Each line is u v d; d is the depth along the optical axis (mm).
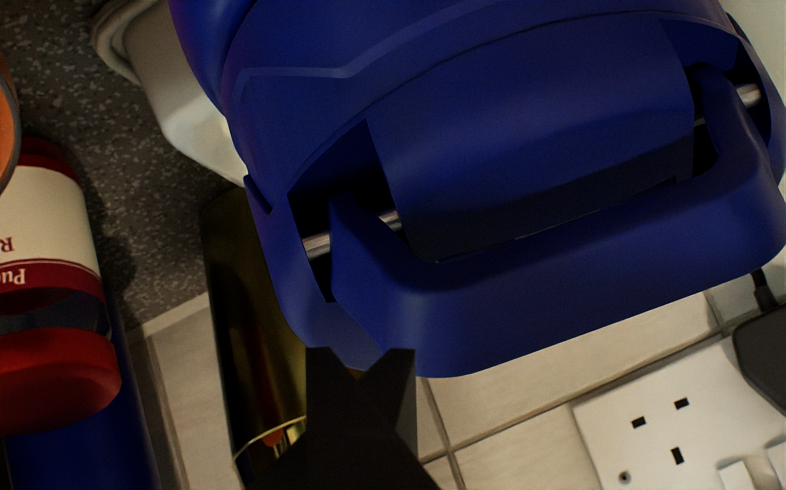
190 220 594
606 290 111
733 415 530
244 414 525
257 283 547
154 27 429
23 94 464
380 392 67
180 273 640
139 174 542
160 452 655
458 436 589
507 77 115
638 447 543
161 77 424
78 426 545
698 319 559
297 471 59
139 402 583
